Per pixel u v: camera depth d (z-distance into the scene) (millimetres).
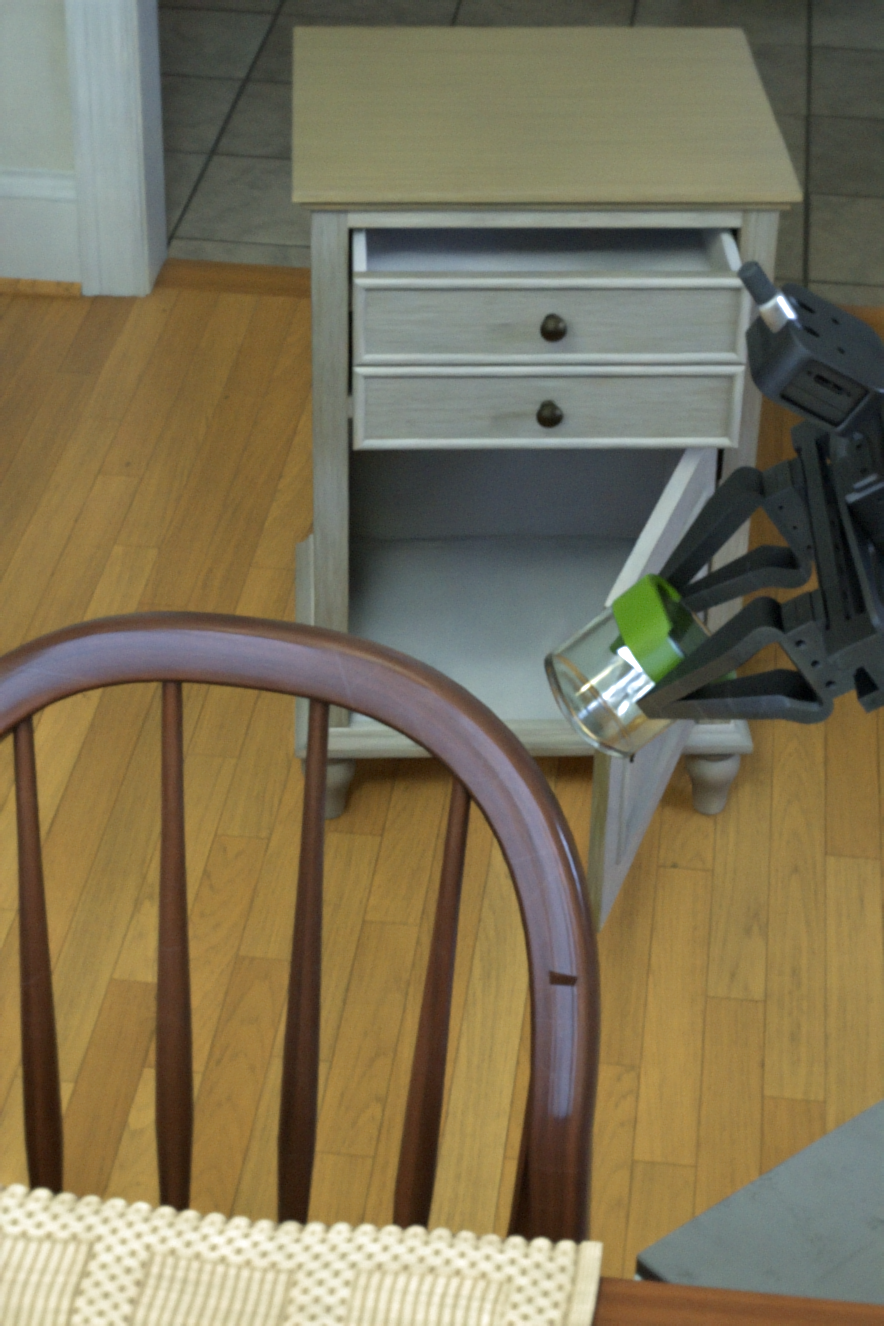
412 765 2891
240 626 1426
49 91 3665
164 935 1505
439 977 1468
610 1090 2477
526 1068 2499
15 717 1449
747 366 2535
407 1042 2526
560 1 4823
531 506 3043
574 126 2536
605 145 2500
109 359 3652
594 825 2415
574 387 2425
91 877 2722
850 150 4292
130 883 2715
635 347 2405
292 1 4800
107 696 2988
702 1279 1495
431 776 2875
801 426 1110
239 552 3245
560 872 1409
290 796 2841
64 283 3804
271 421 3517
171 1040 1529
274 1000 2572
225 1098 2459
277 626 1427
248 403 3556
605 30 2744
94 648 1438
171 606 3143
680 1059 2514
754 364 994
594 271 2374
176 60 4556
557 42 2714
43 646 1443
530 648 2875
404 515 3042
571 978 1412
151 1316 1265
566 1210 1425
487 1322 1265
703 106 2583
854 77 4551
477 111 2562
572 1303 1274
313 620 2913
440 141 2501
